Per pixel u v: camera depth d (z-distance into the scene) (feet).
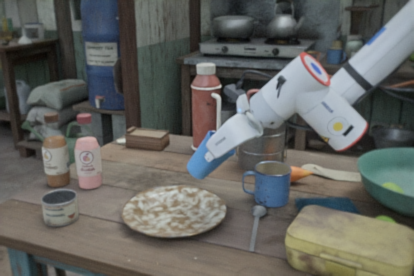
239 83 2.916
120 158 4.297
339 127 2.637
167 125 9.589
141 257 2.711
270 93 2.699
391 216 3.153
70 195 3.231
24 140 11.107
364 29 9.155
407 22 2.726
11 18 12.301
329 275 2.464
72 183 3.757
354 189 3.586
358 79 2.854
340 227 2.557
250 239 2.894
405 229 2.528
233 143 2.687
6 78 10.877
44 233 2.990
